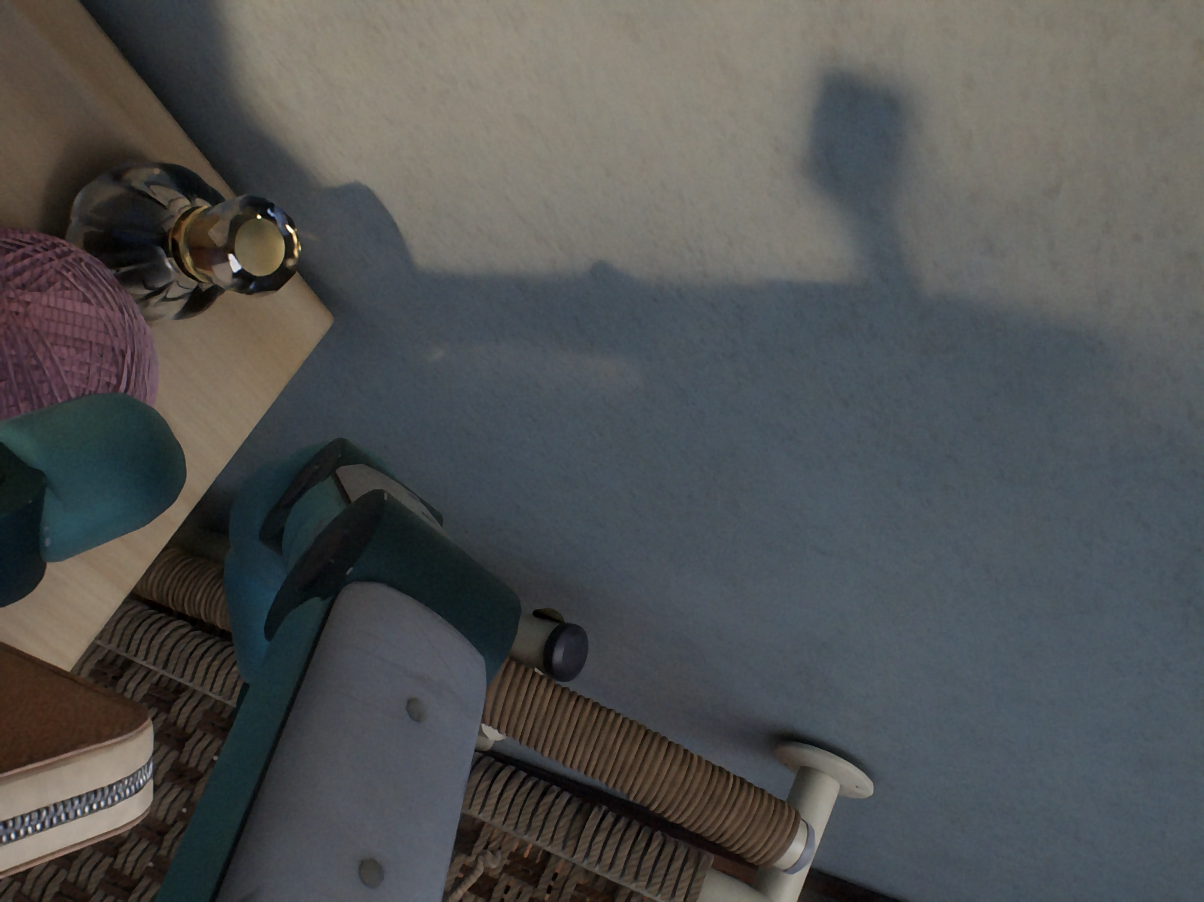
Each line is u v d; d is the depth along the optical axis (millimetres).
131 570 350
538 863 510
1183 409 256
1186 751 387
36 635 327
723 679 537
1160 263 226
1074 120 209
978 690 422
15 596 155
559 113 271
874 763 537
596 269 315
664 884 476
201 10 301
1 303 252
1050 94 207
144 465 164
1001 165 225
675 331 322
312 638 98
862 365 296
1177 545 297
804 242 268
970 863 594
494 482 470
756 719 562
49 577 328
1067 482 297
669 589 478
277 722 90
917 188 239
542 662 519
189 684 555
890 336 282
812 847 500
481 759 520
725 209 271
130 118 331
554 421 401
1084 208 224
